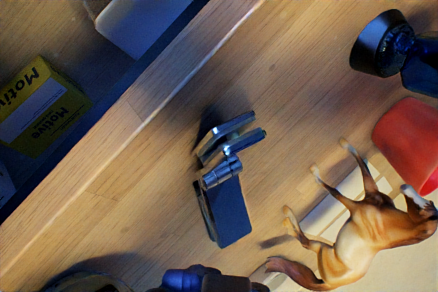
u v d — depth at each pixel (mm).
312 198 648
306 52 402
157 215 441
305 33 383
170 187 421
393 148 576
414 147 551
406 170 565
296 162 539
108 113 365
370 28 427
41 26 991
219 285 129
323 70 438
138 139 351
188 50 346
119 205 395
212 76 352
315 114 487
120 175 368
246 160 469
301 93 443
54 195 365
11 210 436
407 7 449
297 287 828
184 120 368
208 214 432
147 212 427
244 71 370
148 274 514
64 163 371
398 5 437
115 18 962
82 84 1156
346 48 435
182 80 340
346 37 422
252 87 391
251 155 468
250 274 714
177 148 388
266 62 379
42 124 1065
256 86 393
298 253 785
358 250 525
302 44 391
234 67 360
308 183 603
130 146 352
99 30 955
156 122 350
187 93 348
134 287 515
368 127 593
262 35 353
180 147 389
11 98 1010
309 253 823
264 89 403
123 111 358
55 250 385
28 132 1057
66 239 384
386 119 584
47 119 1064
